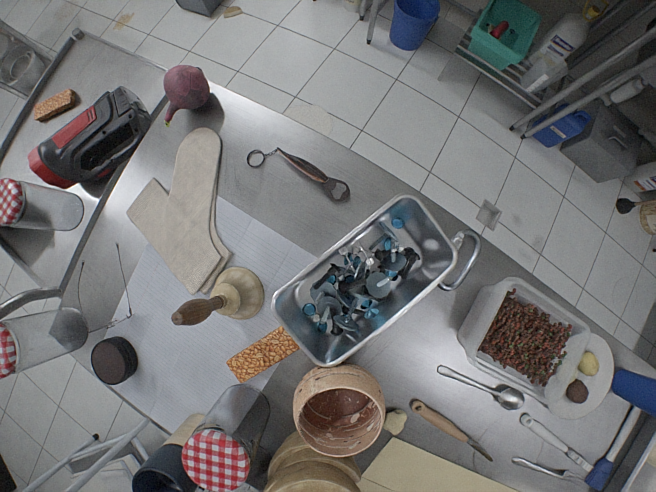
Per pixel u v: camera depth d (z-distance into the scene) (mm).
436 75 1260
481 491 326
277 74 1267
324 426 293
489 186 1233
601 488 317
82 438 1194
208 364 342
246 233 348
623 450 327
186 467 212
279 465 275
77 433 1195
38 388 1208
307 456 267
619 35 815
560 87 1039
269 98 1261
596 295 1202
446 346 340
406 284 327
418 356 340
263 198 351
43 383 1209
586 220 1220
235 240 348
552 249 1215
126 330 344
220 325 344
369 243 346
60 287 380
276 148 353
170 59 1281
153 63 392
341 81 1261
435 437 334
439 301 343
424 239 317
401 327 342
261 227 348
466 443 333
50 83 407
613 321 1194
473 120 1248
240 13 1283
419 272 330
